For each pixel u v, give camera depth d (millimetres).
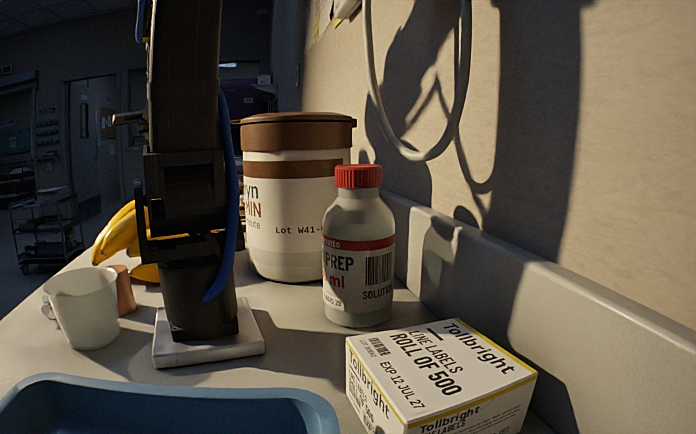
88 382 158
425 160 269
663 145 120
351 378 206
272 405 168
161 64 221
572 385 155
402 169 434
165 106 231
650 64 119
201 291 250
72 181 4359
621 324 129
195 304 250
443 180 337
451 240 289
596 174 164
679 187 113
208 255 260
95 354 238
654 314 119
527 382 160
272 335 294
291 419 168
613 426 123
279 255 395
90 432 151
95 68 4003
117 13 3912
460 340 204
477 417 153
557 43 177
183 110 239
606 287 153
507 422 163
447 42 303
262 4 4398
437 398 152
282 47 2171
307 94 1164
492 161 259
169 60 223
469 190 294
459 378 166
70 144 4251
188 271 244
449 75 308
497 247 231
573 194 182
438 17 312
